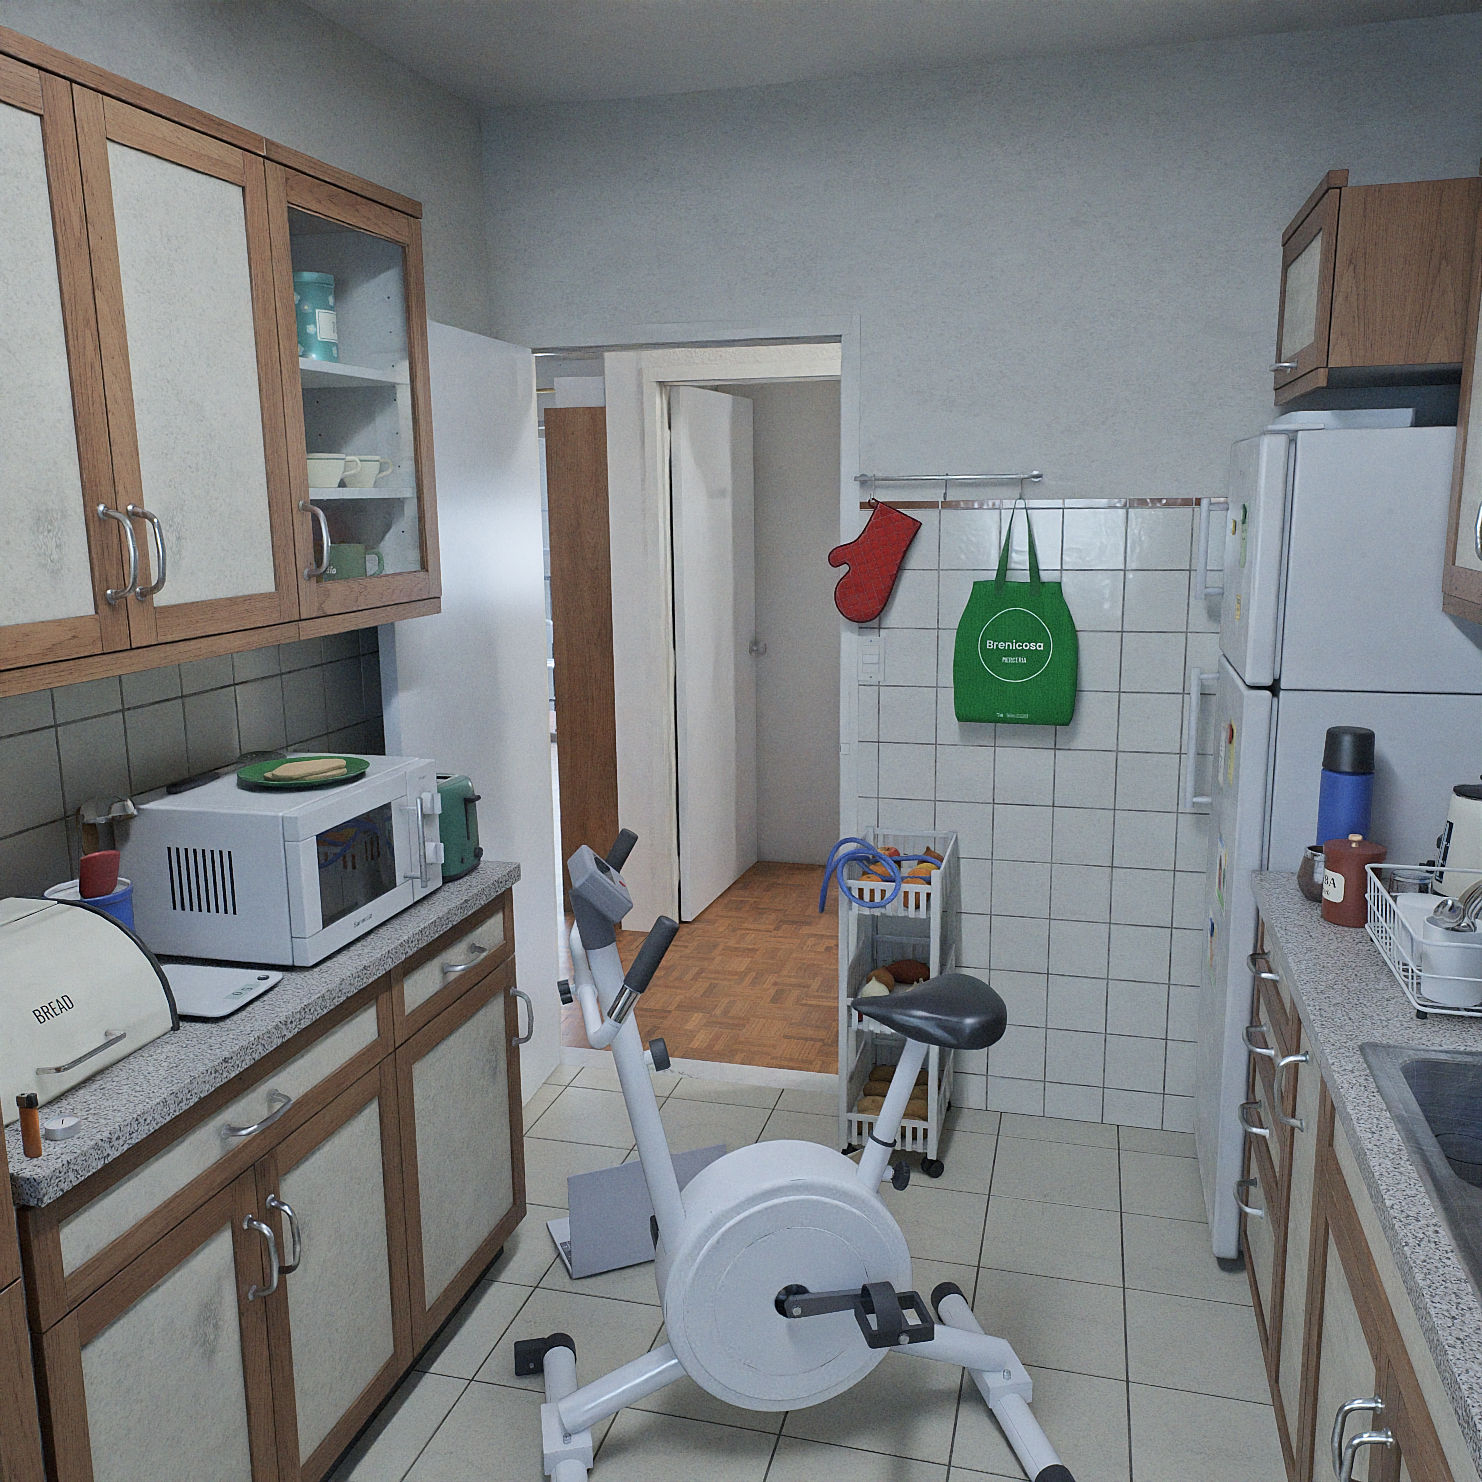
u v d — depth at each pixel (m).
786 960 4.680
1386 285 2.373
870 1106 3.317
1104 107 3.025
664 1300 2.174
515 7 2.686
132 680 2.244
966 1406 2.414
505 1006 2.735
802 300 3.278
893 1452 2.302
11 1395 1.489
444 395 2.963
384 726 2.803
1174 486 3.133
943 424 3.245
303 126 2.665
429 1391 2.472
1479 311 2.296
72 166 1.678
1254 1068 2.647
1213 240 3.016
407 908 2.432
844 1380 2.256
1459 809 2.312
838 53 2.989
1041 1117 3.501
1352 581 2.484
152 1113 1.669
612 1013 1.857
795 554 5.634
